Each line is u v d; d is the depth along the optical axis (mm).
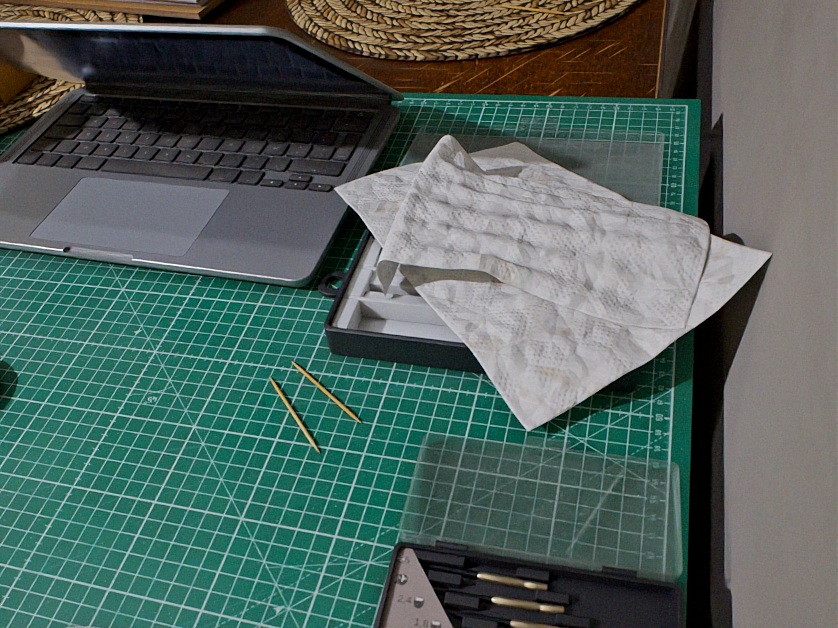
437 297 353
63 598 298
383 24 580
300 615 281
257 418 345
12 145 511
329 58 353
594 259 333
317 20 598
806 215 260
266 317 387
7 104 565
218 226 423
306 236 407
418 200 353
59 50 396
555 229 338
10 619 295
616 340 316
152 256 413
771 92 349
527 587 268
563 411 314
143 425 351
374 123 471
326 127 475
